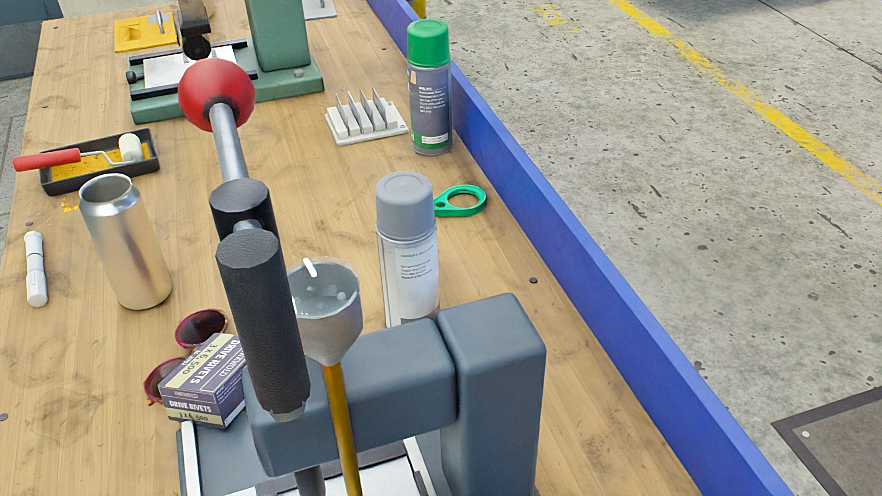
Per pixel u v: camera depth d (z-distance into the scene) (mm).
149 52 1497
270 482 697
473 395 557
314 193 1117
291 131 1254
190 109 526
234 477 722
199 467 727
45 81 1413
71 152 1138
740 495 657
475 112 1115
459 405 570
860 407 1866
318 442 539
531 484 665
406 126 1242
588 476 742
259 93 1317
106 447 781
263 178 1150
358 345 558
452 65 1205
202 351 810
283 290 289
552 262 957
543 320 906
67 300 953
